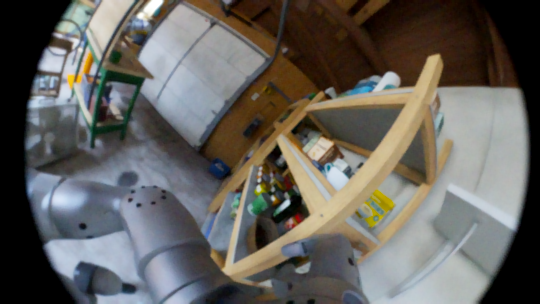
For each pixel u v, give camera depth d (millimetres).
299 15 1193
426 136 171
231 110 1924
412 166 335
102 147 519
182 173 1381
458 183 150
